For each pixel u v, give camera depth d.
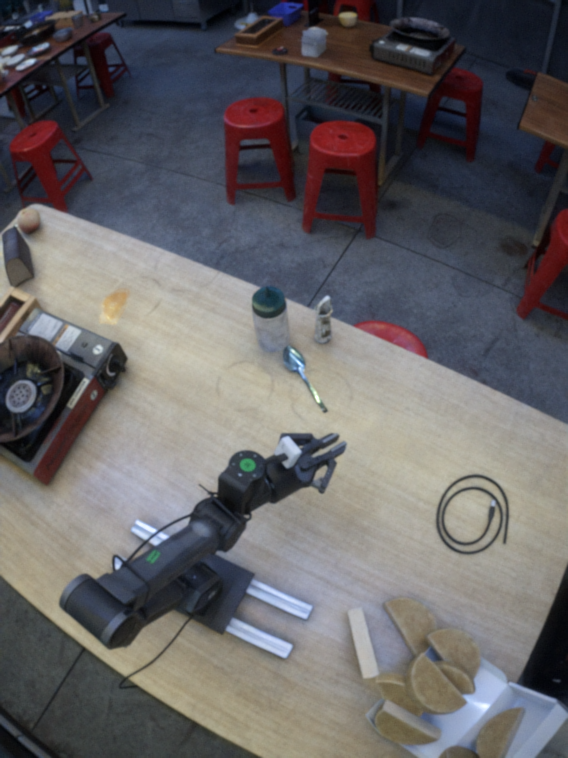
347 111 2.329
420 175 2.643
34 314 1.223
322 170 2.137
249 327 1.273
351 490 1.058
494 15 3.039
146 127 3.039
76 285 1.382
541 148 2.793
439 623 0.904
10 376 1.148
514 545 0.969
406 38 1.968
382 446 1.102
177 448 1.125
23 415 1.168
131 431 1.150
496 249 2.354
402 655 0.878
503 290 2.227
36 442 1.041
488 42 3.282
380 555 0.985
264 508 1.049
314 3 2.151
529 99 1.831
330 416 1.144
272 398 1.174
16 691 1.448
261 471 0.790
